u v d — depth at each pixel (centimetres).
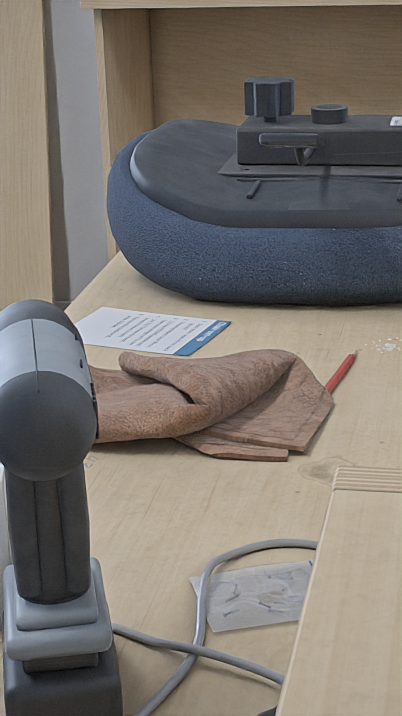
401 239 133.5
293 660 34.1
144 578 86.5
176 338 129.7
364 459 102.5
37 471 61.9
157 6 272.2
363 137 146.7
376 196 137.9
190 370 106.7
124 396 108.4
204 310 137.8
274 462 102.5
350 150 147.5
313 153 143.5
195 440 104.7
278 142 126.3
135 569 87.7
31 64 322.7
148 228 138.3
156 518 94.4
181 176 143.8
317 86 318.4
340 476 44.0
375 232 133.8
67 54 330.6
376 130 146.2
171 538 91.5
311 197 138.5
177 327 132.8
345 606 36.4
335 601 36.6
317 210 134.8
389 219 134.3
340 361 122.6
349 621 35.7
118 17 293.0
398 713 31.8
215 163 150.9
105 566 88.2
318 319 133.9
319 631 35.2
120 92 297.0
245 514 94.5
